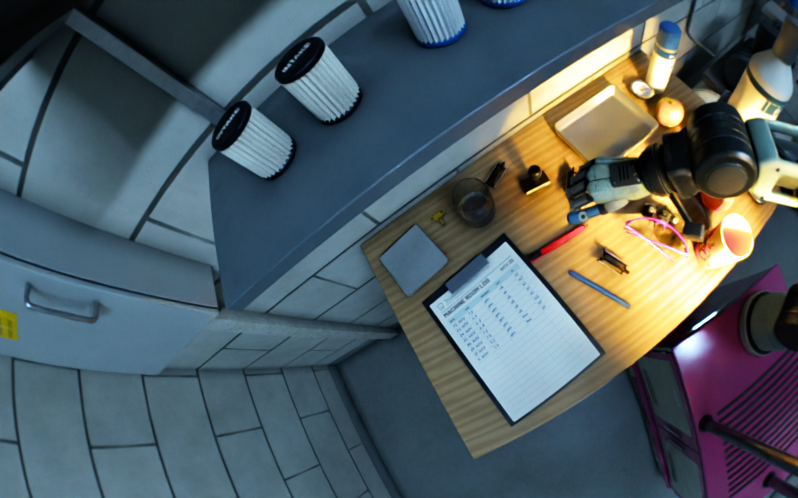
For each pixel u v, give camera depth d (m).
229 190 0.316
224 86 0.300
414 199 0.710
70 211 0.265
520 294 0.573
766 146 0.145
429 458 1.325
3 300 0.156
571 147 0.596
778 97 0.196
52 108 0.162
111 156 0.265
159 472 0.517
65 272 0.237
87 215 0.291
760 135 0.152
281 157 0.268
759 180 0.163
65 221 0.260
